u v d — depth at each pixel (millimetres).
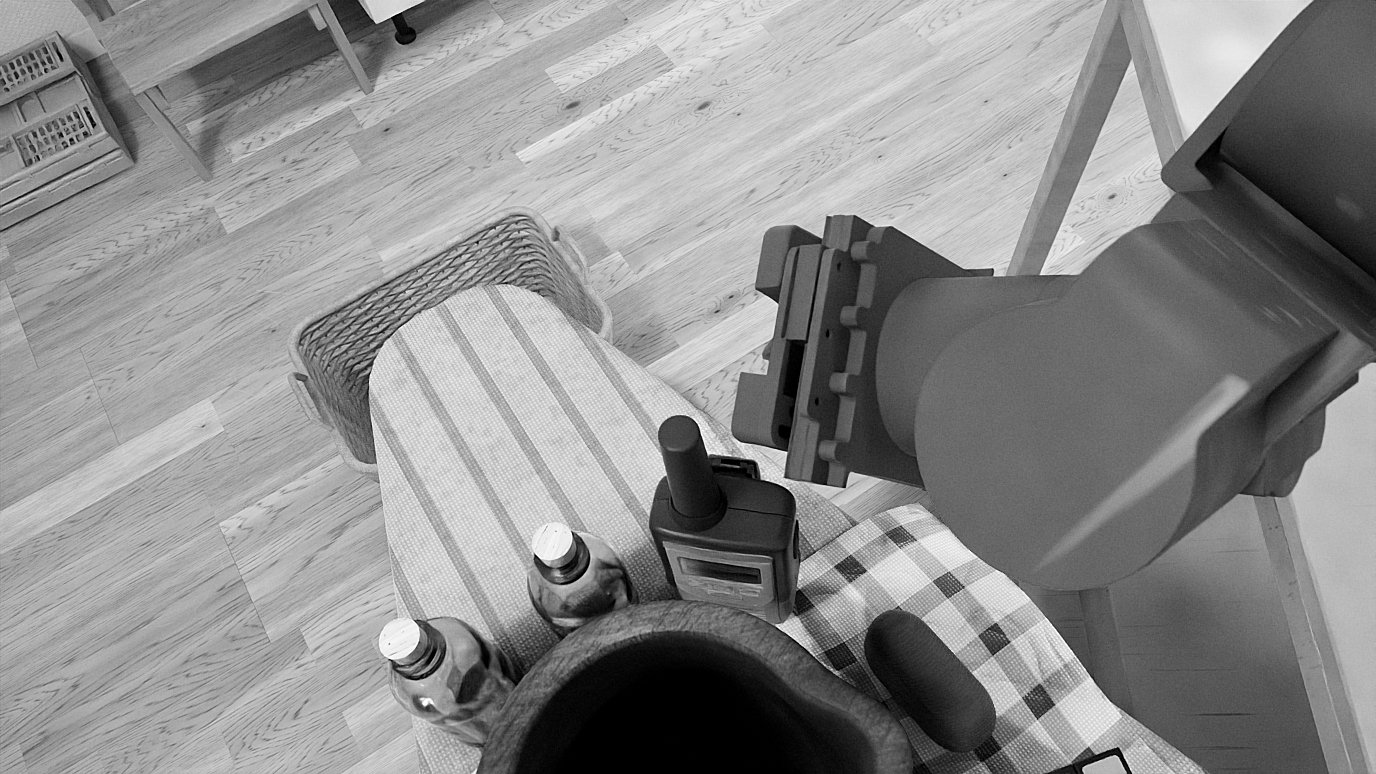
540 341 523
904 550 457
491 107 1762
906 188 1621
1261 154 222
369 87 1783
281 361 1557
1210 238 197
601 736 381
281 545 1419
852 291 291
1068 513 190
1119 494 183
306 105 1794
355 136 1753
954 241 1569
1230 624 970
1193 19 648
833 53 1763
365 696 1316
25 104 1764
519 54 1814
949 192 1612
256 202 1702
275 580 1397
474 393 512
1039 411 191
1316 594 481
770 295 307
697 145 1691
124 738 1313
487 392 511
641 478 484
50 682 1354
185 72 1852
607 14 1844
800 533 466
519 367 517
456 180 1694
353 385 1479
